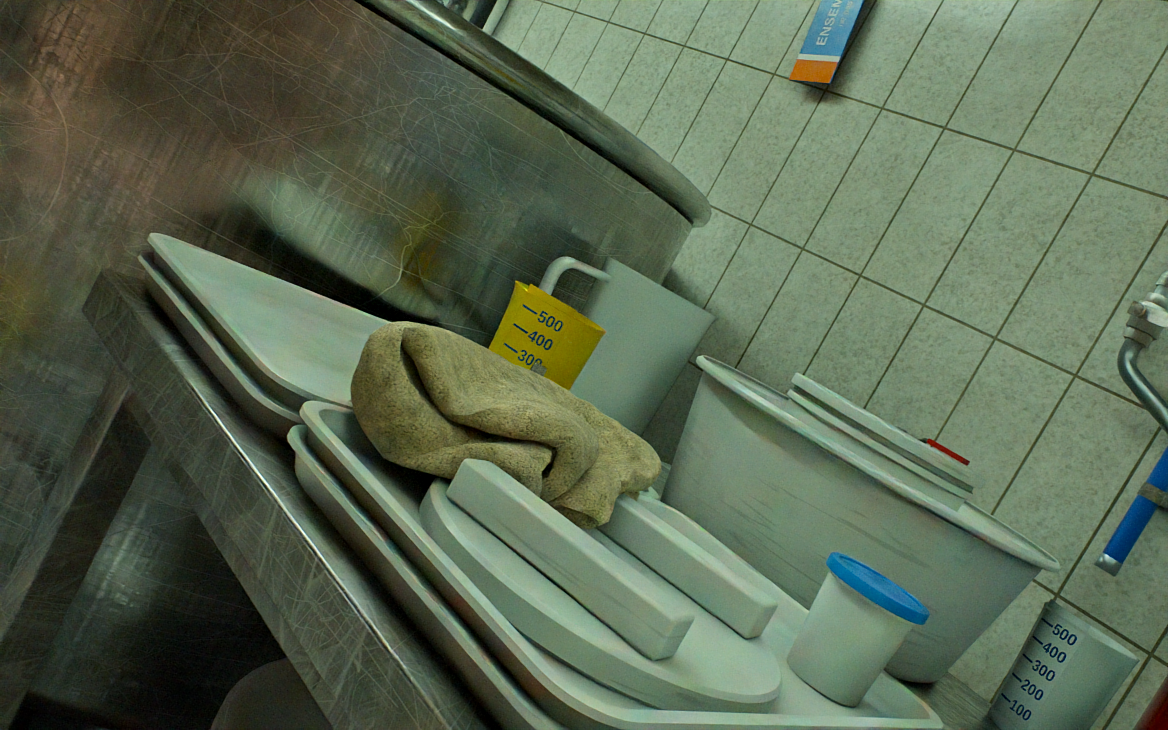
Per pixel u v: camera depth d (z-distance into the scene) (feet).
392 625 1.624
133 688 3.474
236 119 3.118
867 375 4.959
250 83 3.105
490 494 1.862
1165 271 4.212
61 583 2.720
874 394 4.908
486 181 3.419
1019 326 4.543
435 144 3.297
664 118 6.337
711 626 2.043
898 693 2.372
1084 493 4.181
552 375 2.975
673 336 3.513
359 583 1.704
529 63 3.315
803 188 5.509
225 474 1.992
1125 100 4.512
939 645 2.972
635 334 3.488
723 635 2.029
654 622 1.678
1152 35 4.513
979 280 4.722
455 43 3.182
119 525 3.310
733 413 3.051
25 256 3.147
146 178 3.120
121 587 3.363
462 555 1.743
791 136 5.658
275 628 1.946
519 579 1.711
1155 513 3.994
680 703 1.683
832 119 5.509
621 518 2.242
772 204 5.614
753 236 5.639
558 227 3.663
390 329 1.963
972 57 5.062
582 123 3.479
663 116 6.347
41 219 3.135
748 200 5.731
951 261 4.838
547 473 2.060
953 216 4.895
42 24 3.105
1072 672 3.025
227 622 3.539
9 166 3.135
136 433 2.674
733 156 5.890
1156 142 4.377
